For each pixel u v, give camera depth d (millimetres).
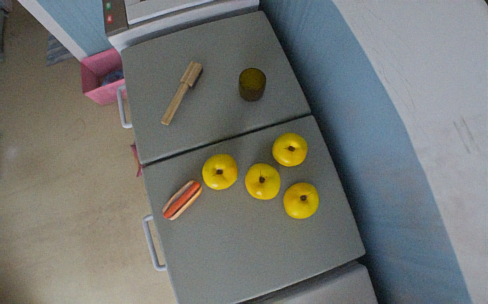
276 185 578
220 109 692
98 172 1535
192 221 617
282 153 596
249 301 655
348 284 599
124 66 733
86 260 1394
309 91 806
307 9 619
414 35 328
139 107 696
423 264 454
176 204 593
